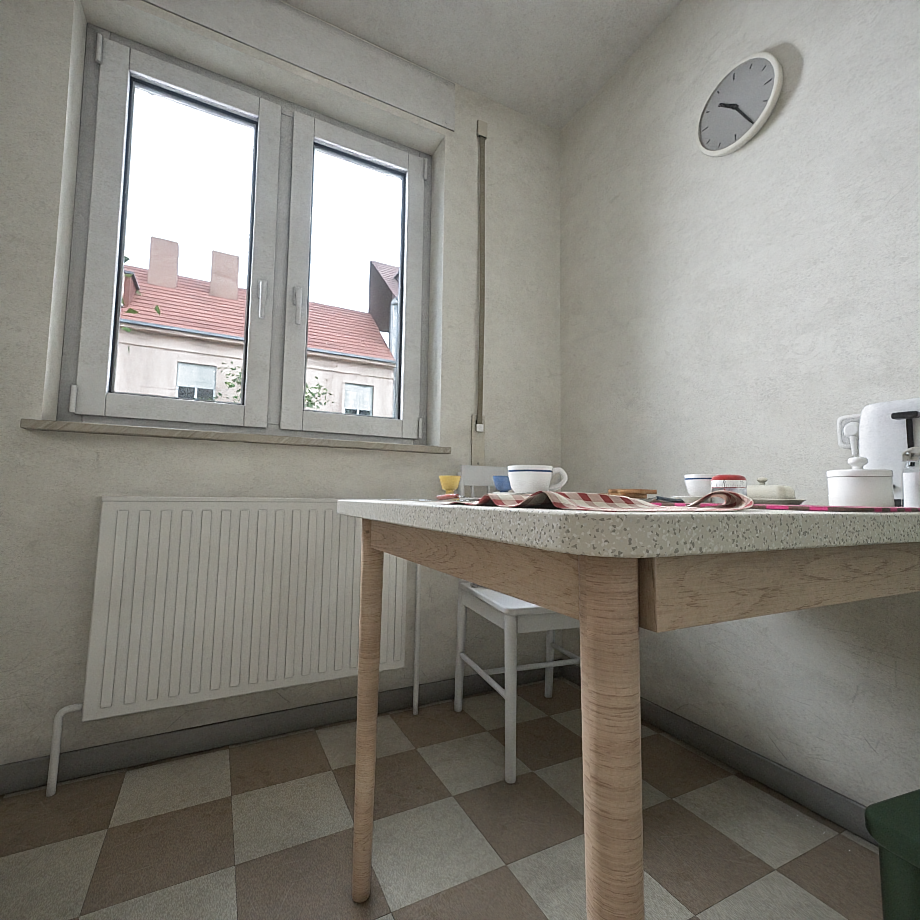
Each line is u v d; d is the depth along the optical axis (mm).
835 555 498
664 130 1720
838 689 1164
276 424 1712
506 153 2115
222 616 1388
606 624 371
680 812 1172
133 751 1341
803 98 1311
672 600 384
